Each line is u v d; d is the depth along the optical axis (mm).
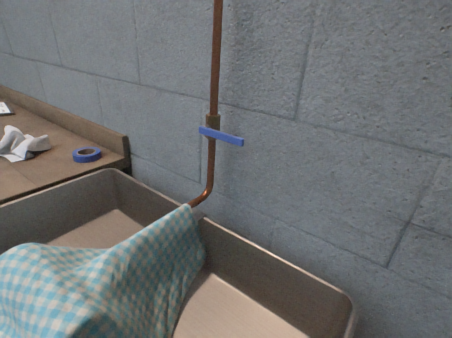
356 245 469
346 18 360
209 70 531
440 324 430
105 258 387
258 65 463
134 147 798
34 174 682
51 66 948
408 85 345
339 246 493
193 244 548
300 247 548
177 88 602
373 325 507
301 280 456
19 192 605
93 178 711
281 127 479
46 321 282
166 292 490
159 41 584
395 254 435
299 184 497
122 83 725
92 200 730
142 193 682
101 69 760
